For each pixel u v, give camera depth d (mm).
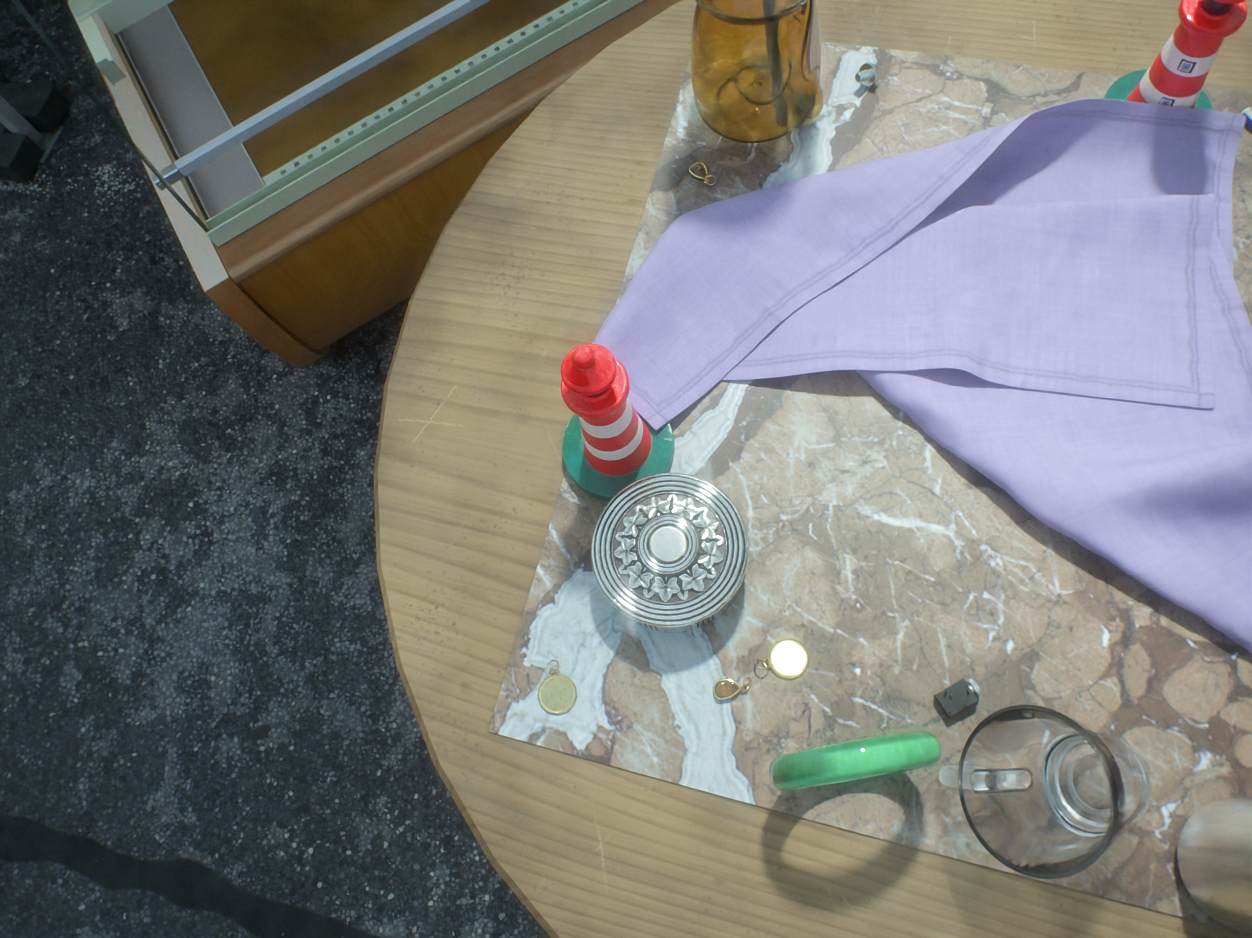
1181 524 426
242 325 1306
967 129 523
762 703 431
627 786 428
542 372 507
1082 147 503
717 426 481
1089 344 466
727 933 401
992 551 441
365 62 1156
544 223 540
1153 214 476
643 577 430
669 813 421
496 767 439
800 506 461
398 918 1382
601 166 549
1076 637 422
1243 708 402
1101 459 442
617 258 525
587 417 408
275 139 1321
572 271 526
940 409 454
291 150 1310
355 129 1306
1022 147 507
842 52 553
